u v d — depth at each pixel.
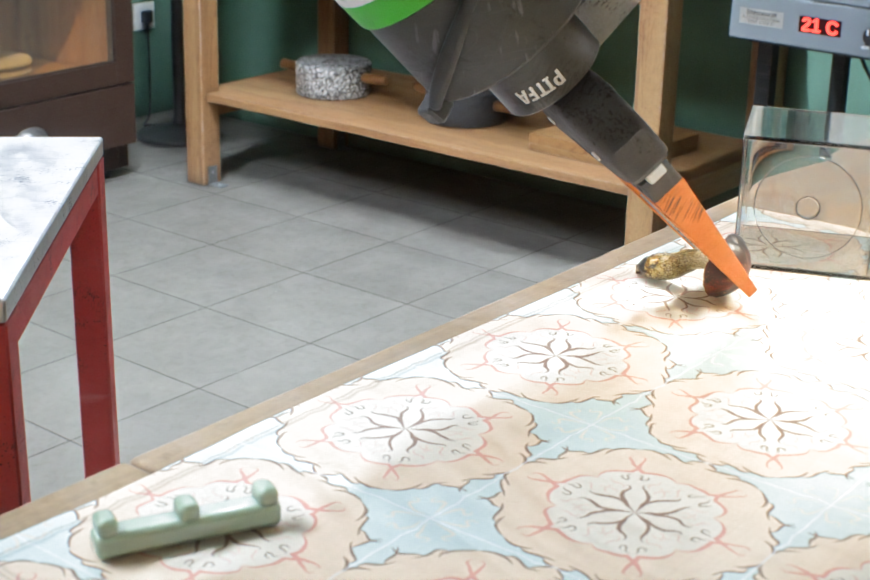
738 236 0.790
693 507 0.579
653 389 0.685
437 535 0.555
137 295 3.252
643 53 3.090
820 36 2.755
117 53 3.940
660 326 0.760
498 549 0.547
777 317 0.775
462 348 0.727
